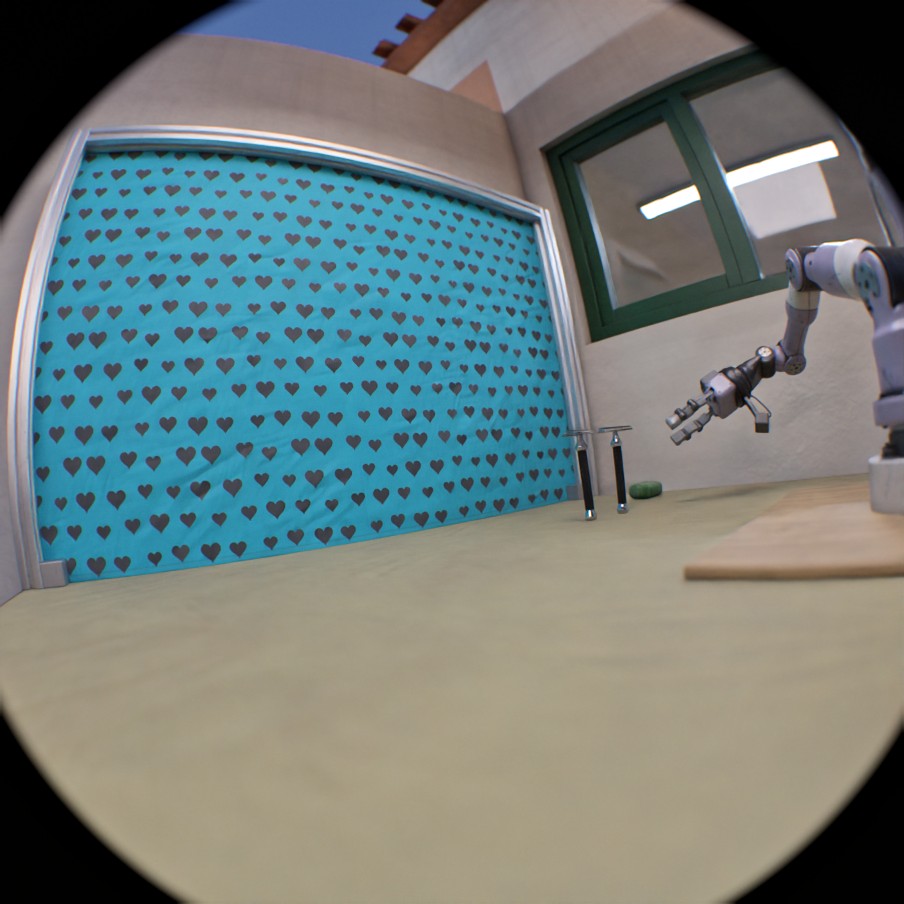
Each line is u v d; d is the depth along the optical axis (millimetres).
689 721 122
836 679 109
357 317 814
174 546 591
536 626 254
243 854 75
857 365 644
